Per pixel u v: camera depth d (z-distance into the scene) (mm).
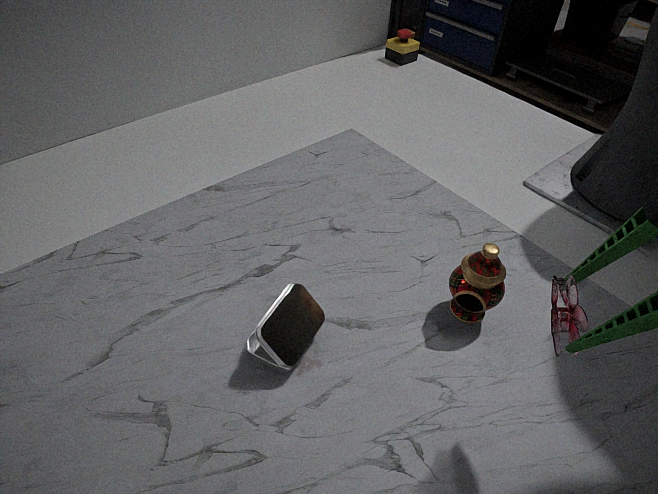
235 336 629
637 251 785
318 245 762
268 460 512
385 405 565
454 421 553
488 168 947
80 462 501
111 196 837
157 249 741
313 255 745
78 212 802
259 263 728
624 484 504
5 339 609
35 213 796
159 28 951
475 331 650
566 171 934
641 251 782
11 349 598
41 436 519
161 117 1045
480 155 981
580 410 568
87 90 928
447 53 2802
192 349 611
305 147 971
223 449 519
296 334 585
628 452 531
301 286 609
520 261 753
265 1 1072
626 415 565
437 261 746
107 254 729
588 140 1028
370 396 573
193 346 615
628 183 801
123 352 603
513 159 976
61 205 814
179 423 538
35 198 825
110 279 692
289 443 527
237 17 1050
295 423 545
